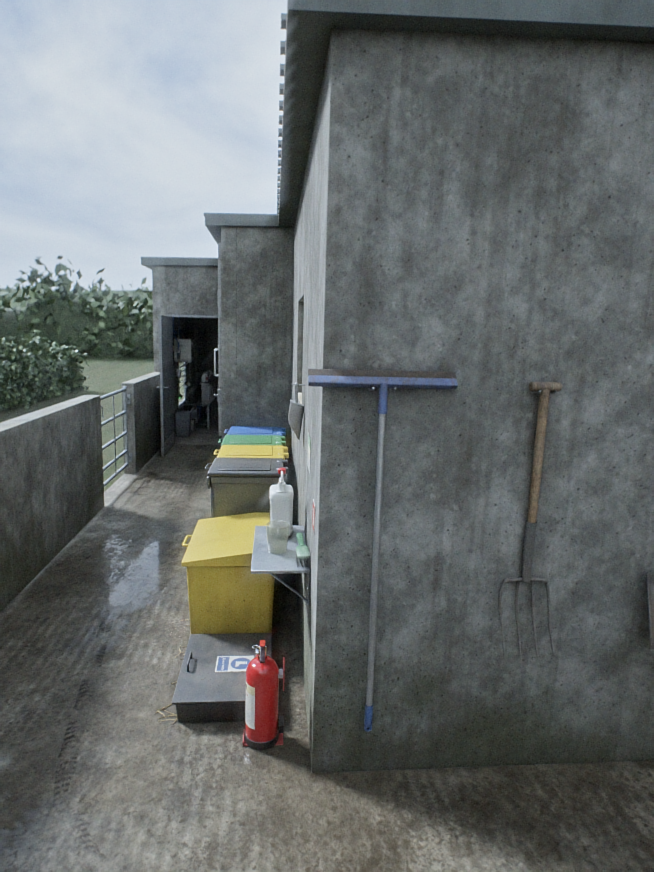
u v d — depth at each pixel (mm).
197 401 10857
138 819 2180
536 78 2027
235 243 5606
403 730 2433
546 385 2168
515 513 2304
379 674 2378
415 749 2454
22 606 3807
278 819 2197
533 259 2135
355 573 2293
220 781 2375
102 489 5912
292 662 3247
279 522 3011
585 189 2107
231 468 4023
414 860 2041
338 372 2116
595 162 2093
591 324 2196
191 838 2105
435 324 2147
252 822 2181
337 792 2335
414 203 2066
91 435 5531
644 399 2266
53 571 4364
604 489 2318
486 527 2305
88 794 2290
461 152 2049
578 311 2183
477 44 1992
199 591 3277
